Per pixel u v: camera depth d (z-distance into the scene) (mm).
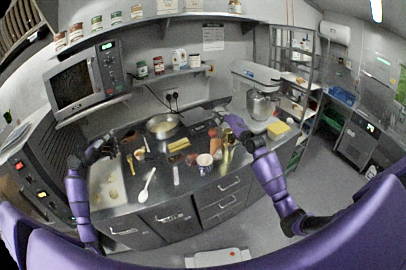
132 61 961
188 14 731
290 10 1363
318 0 1246
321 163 1924
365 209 57
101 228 586
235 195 1097
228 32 1218
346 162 1824
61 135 576
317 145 2267
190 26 1036
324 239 56
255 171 707
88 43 661
